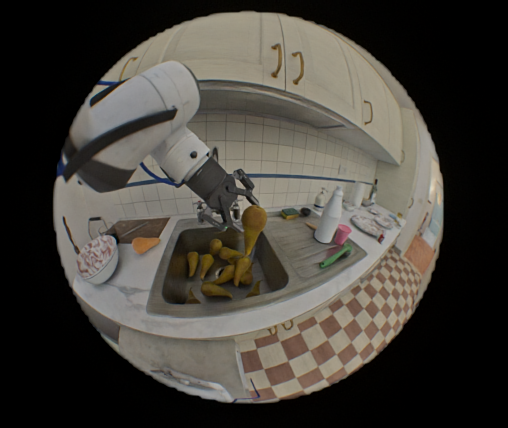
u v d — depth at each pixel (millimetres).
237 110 479
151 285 253
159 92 62
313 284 295
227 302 253
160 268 313
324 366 287
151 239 385
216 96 314
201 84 213
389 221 634
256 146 607
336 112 305
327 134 662
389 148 471
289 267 363
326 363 310
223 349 177
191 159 168
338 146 725
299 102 293
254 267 560
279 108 411
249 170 656
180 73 65
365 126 355
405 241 1059
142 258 333
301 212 719
